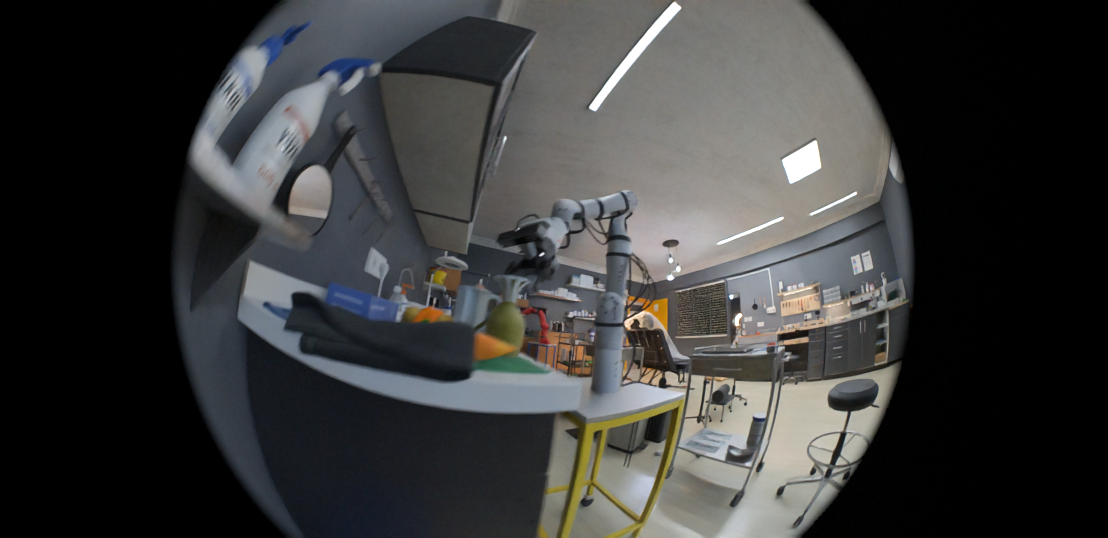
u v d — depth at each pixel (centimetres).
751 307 290.9
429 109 39.2
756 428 51.9
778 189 150.5
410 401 17.0
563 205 62.0
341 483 8.2
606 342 62.2
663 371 256.7
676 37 66.6
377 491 10.4
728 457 49.6
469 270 424.4
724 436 71.4
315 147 19.1
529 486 18.0
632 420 40.8
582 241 411.5
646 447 116.9
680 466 79.8
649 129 154.4
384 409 15.4
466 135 48.7
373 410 14.8
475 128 46.4
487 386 19.6
